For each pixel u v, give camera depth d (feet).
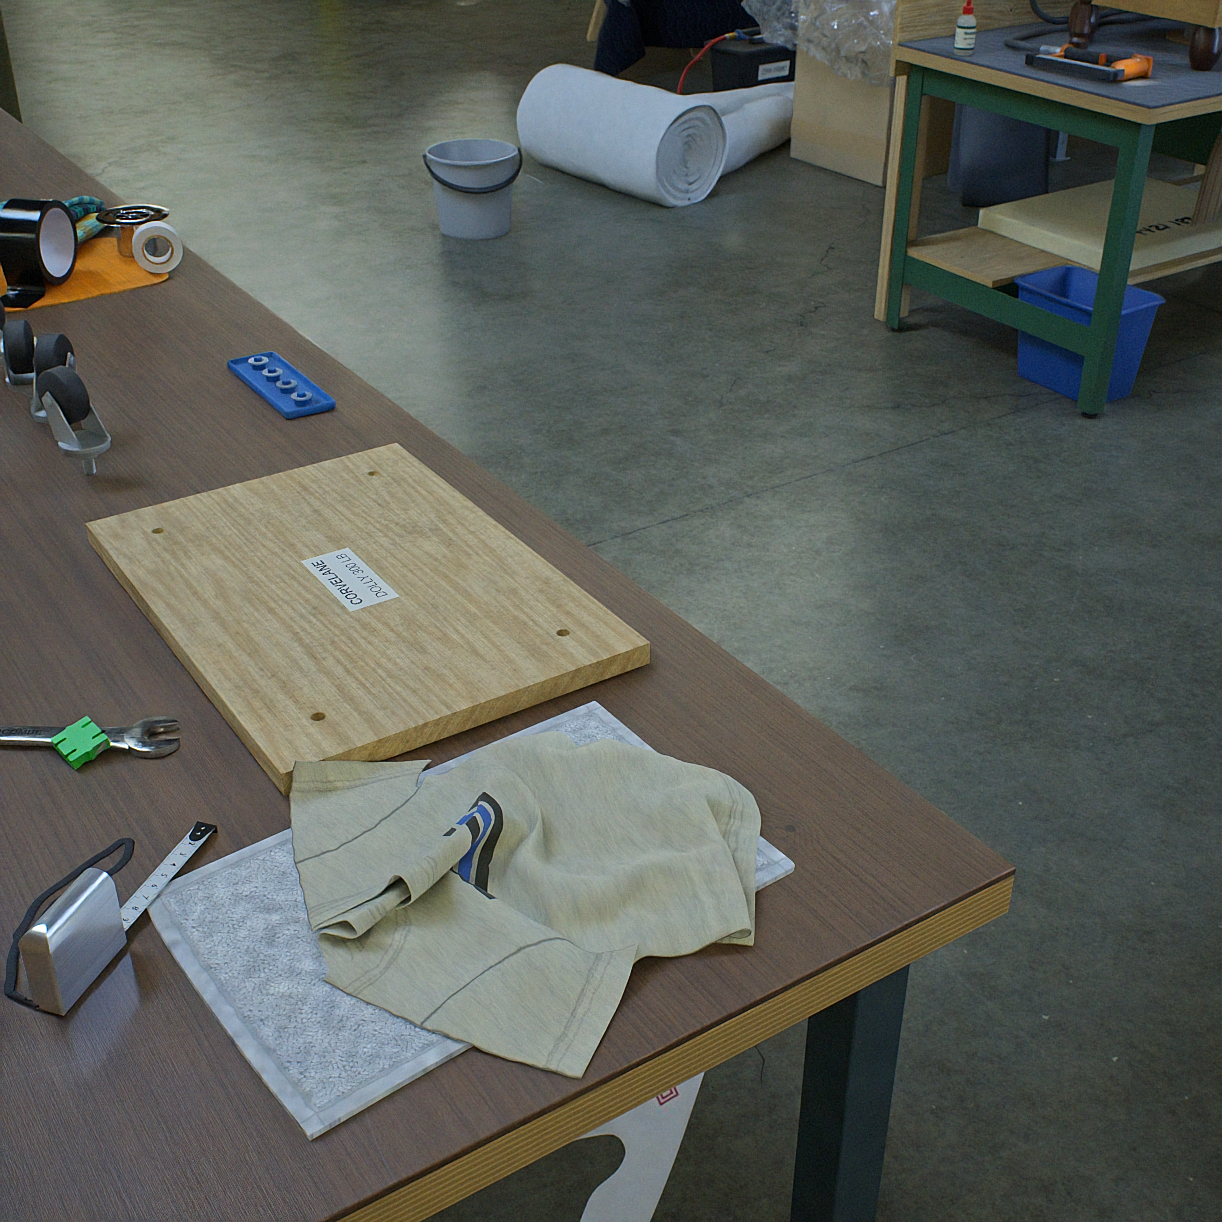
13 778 3.270
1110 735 8.226
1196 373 12.508
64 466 4.560
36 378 4.594
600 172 16.723
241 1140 2.463
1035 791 7.812
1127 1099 6.121
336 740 3.271
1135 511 10.436
